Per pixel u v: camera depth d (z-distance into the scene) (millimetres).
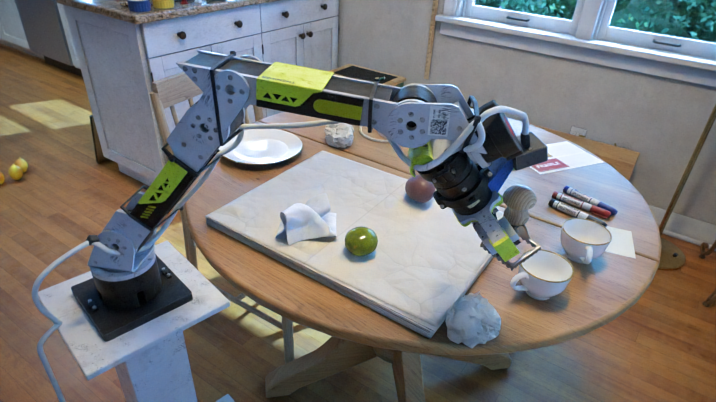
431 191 1001
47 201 2371
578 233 958
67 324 757
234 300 1571
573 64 2324
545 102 2473
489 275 881
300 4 2644
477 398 1542
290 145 1273
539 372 1640
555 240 985
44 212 2291
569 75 2355
